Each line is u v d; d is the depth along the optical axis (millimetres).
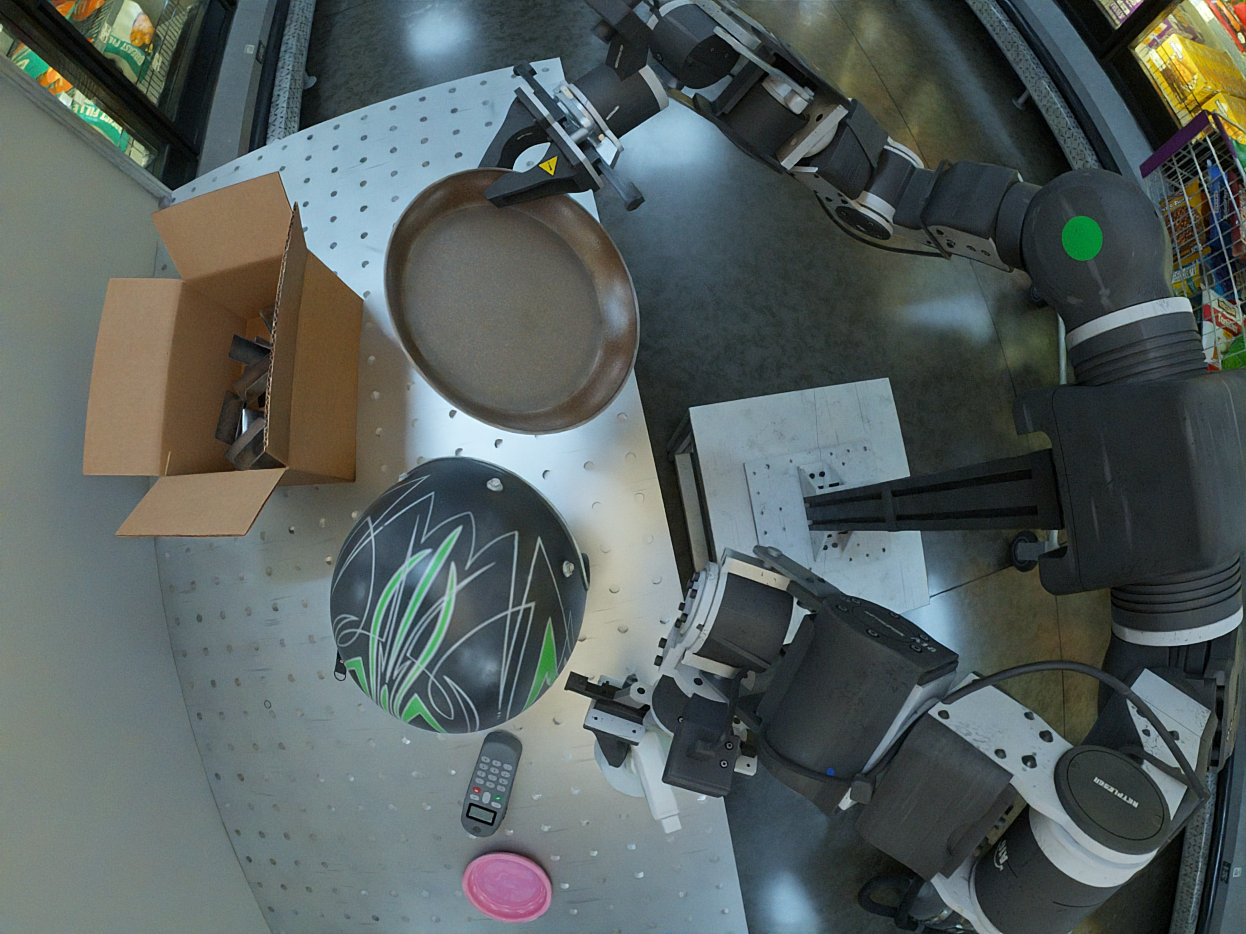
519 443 675
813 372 1452
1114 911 1232
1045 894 125
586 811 626
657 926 605
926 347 1464
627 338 430
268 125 1324
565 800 628
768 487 934
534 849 619
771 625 284
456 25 1597
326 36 1606
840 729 221
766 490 934
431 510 423
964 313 1478
